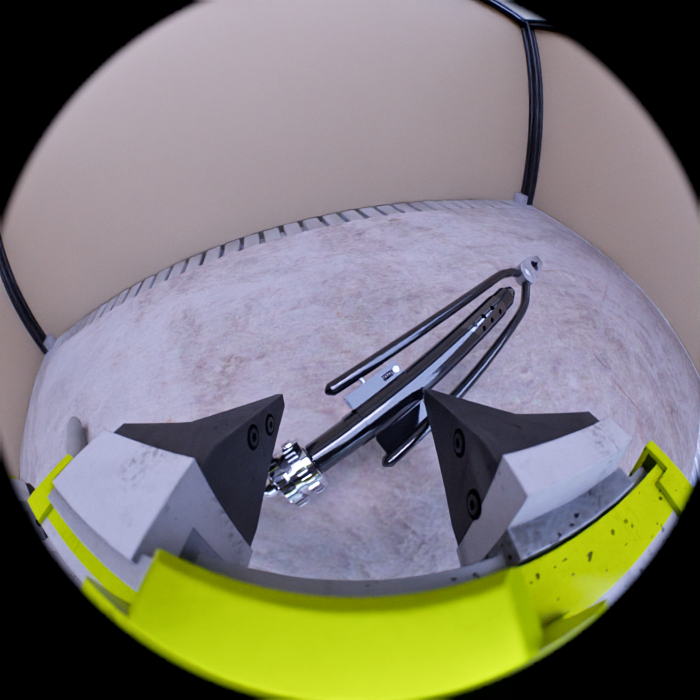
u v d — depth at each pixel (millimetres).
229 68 153
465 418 60
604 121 132
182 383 179
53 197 107
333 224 366
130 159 182
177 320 236
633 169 141
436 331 202
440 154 372
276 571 89
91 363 200
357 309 225
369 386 100
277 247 324
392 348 106
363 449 142
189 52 92
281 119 254
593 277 261
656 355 145
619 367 151
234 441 56
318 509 117
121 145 154
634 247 238
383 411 94
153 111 147
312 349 197
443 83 253
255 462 66
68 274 218
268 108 233
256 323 222
